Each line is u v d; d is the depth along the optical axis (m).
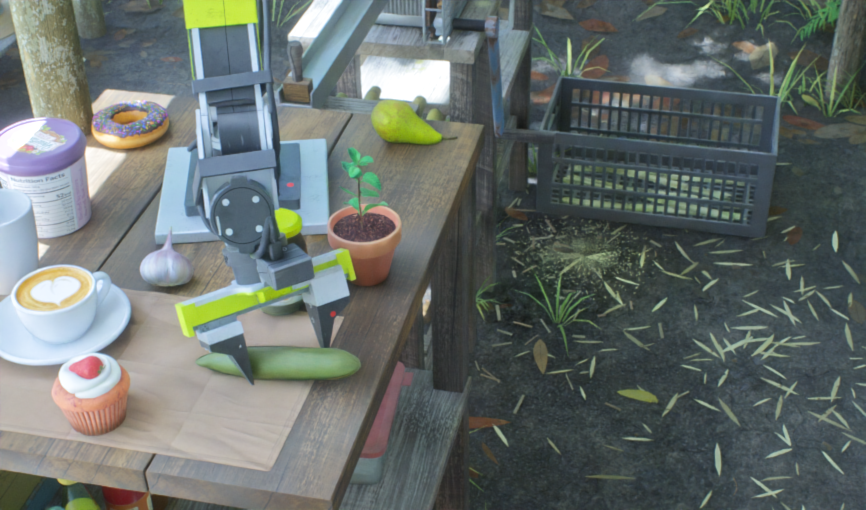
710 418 2.628
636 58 3.945
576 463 2.532
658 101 3.737
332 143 1.766
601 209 3.208
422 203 1.635
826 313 2.903
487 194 2.852
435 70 2.940
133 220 1.620
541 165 3.180
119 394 1.271
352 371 1.325
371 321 1.437
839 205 3.266
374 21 2.262
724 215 3.196
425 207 1.627
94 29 4.181
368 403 1.324
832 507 2.418
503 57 2.986
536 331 2.877
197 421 1.306
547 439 2.590
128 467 1.256
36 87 1.746
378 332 1.420
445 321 1.931
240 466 1.252
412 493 1.830
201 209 1.267
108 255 1.559
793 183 3.358
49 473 1.286
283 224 1.399
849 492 2.449
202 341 1.310
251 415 1.312
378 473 1.865
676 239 3.160
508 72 2.923
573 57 3.969
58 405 1.332
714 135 3.569
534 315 2.925
